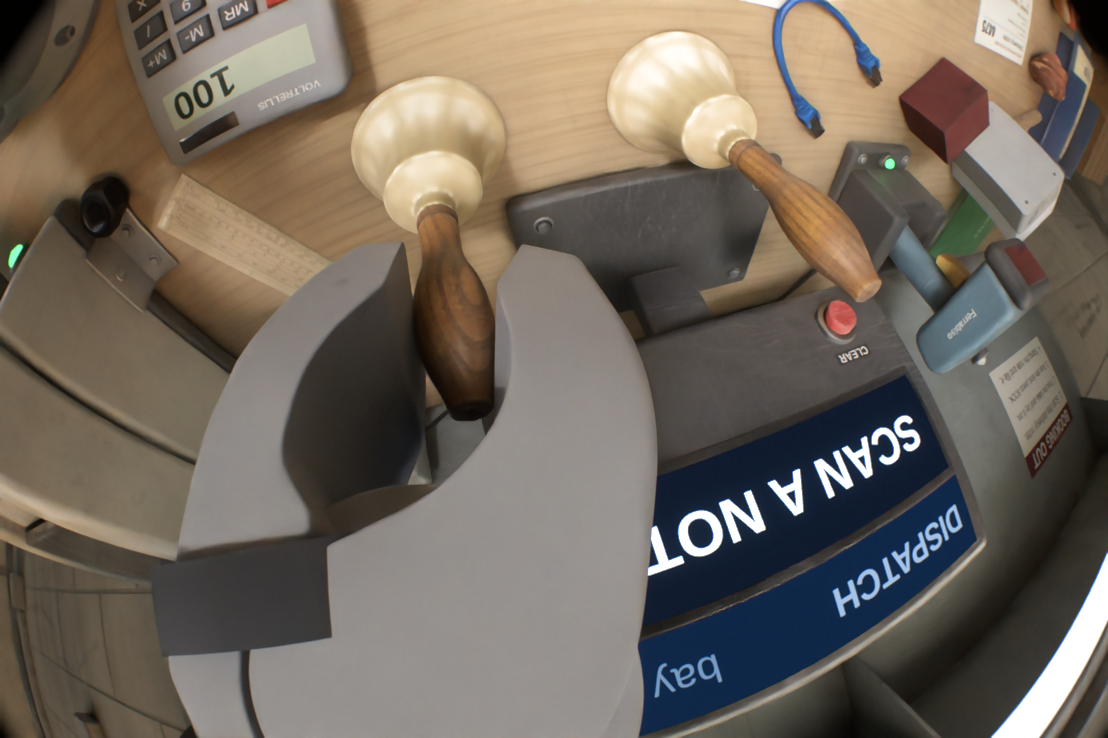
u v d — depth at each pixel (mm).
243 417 52
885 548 167
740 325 237
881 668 242
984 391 335
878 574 162
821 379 215
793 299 243
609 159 219
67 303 94
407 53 132
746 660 158
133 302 147
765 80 177
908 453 184
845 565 168
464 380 107
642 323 300
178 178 129
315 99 122
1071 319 359
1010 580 229
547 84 167
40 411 73
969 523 157
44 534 86
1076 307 366
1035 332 349
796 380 217
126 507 121
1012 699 94
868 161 227
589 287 88
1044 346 335
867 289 110
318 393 65
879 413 198
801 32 143
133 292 147
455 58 142
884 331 223
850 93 182
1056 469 256
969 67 127
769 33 146
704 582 177
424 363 115
